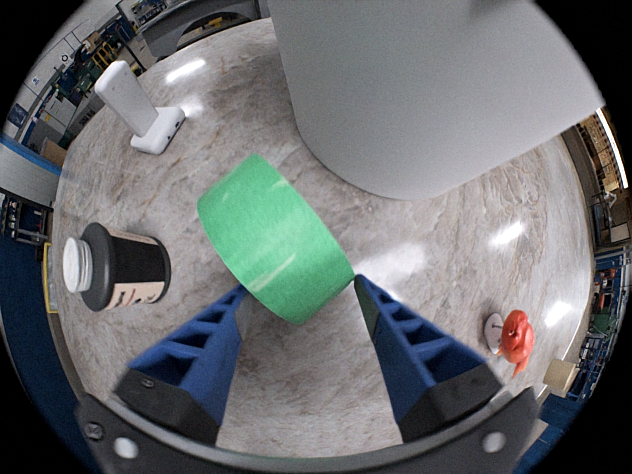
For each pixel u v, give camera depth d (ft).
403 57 0.170
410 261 0.662
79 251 0.283
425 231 0.678
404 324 0.217
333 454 0.516
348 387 0.589
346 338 0.623
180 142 0.765
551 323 0.545
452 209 0.691
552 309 0.565
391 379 0.188
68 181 0.800
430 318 0.624
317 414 0.568
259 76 0.824
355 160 0.528
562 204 0.692
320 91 0.353
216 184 0.359
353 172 0.605
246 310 0.304
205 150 0.750
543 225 0.668
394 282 0.651
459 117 0.216
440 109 0.223
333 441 0.535
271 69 0.833
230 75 0.838
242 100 0.794
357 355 0.611
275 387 0.593
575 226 0.653
